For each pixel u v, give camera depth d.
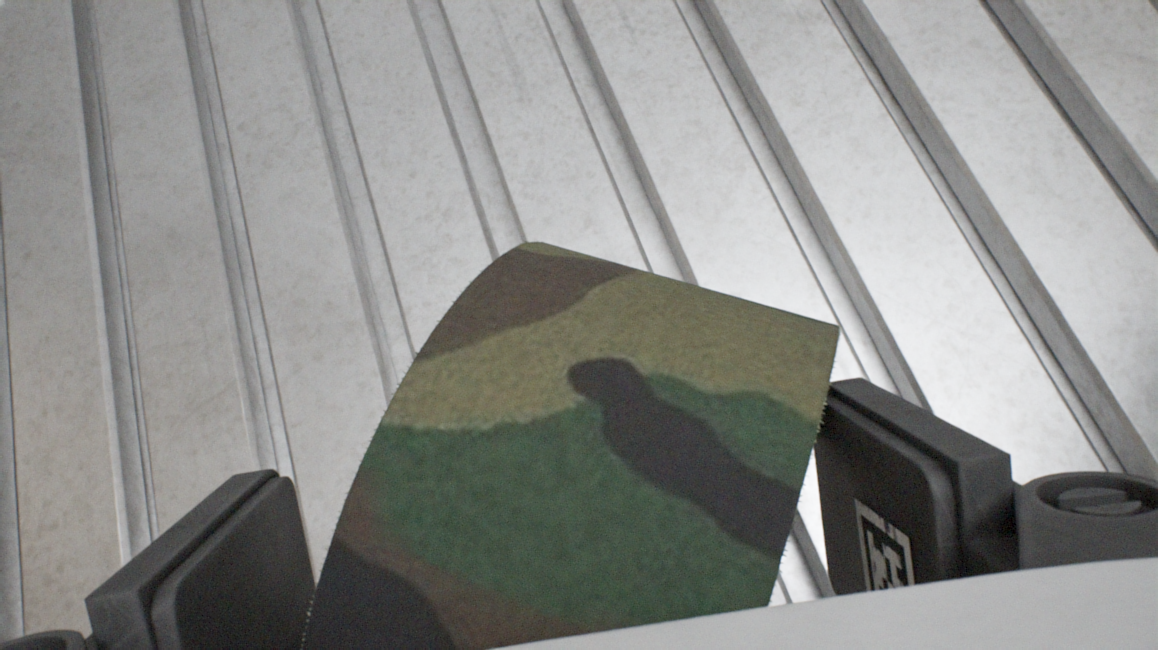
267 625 0.098
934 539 0.079
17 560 0.225
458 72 0.265
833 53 0.231
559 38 0.263
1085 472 0.075
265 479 0.109
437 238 0.230
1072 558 0.060
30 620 0.208
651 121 0.233
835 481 0.107
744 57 0.235
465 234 0.229
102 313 0.240
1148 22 0.219
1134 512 0.067
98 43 0.279
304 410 0.217
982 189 0.210
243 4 0.274
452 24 0.257
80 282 0.244
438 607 0.097
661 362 0.107
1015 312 0.209
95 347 0.235
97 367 0.232
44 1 0.290
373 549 0.099
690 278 0.215
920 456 0.082
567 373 0.106
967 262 0.203
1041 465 0.184
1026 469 0.184
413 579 0.098
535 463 0.099
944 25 0.229
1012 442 0.187
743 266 0.212
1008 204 0.207
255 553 0.098
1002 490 0.076
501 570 0.095
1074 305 0.196
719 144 0.226
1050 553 0.061
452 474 0.100
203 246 0.241
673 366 0.107
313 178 0.244
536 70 0.245
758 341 0.113
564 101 0.240
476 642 0.095
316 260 0.233
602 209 0.225
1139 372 0.188
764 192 0.219
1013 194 0.208
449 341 0.110
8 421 0.241
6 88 0.277
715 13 0.244
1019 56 0.235
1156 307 0.192
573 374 0.106
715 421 0.101
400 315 0.236
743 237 0.215
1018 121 0.215
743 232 0.216
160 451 0.219
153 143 0.259
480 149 0.253
